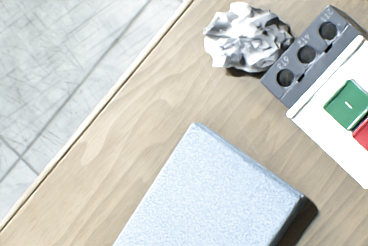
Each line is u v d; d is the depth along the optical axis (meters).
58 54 1.345
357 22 0.482
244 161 0.485
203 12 0.503
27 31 1.356
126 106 0.517
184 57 0.507
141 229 0.501
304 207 0.493
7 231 0.538
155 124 0.513
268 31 0.479
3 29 1.366
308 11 0.489
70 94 1.343
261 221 0.483
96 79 1.332
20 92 1.363
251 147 0.499
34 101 1.358
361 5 0.481
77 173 0.526
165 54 0.510
